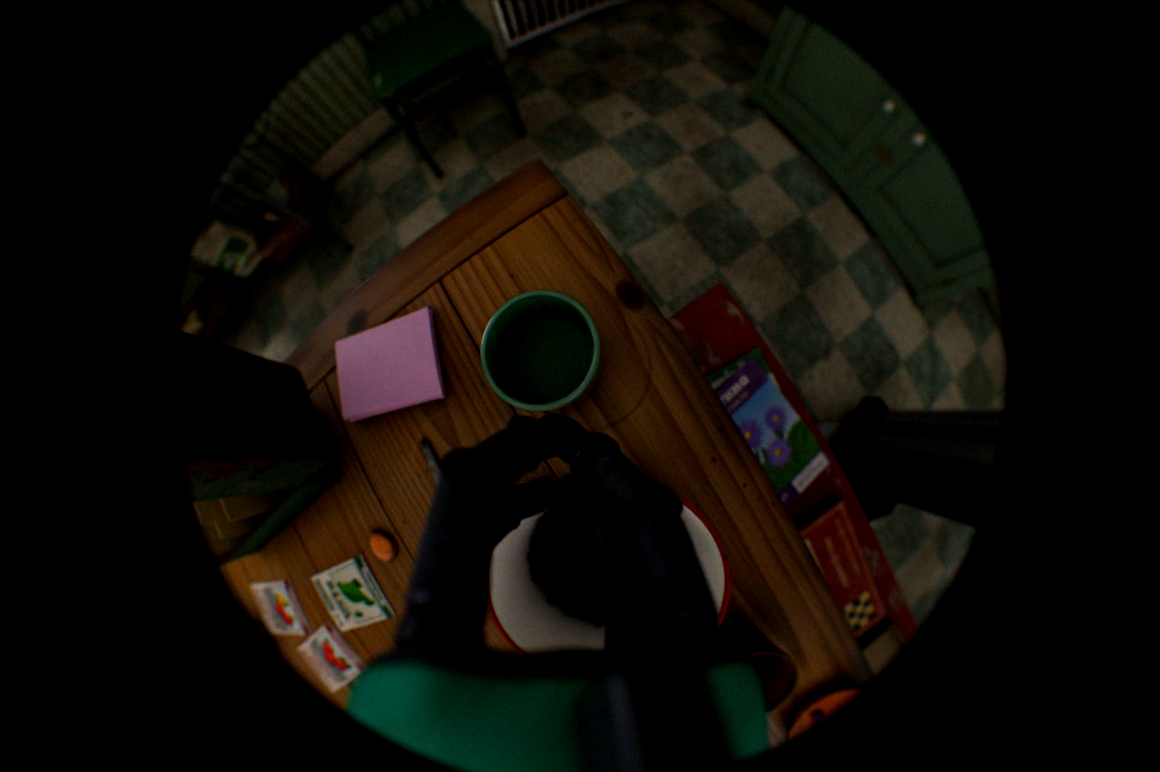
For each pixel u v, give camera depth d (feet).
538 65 4.050
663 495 0.363
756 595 0.910
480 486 0.290
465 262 1.103
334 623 1.013
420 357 1.031
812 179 3.517
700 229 3.565
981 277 2.210
